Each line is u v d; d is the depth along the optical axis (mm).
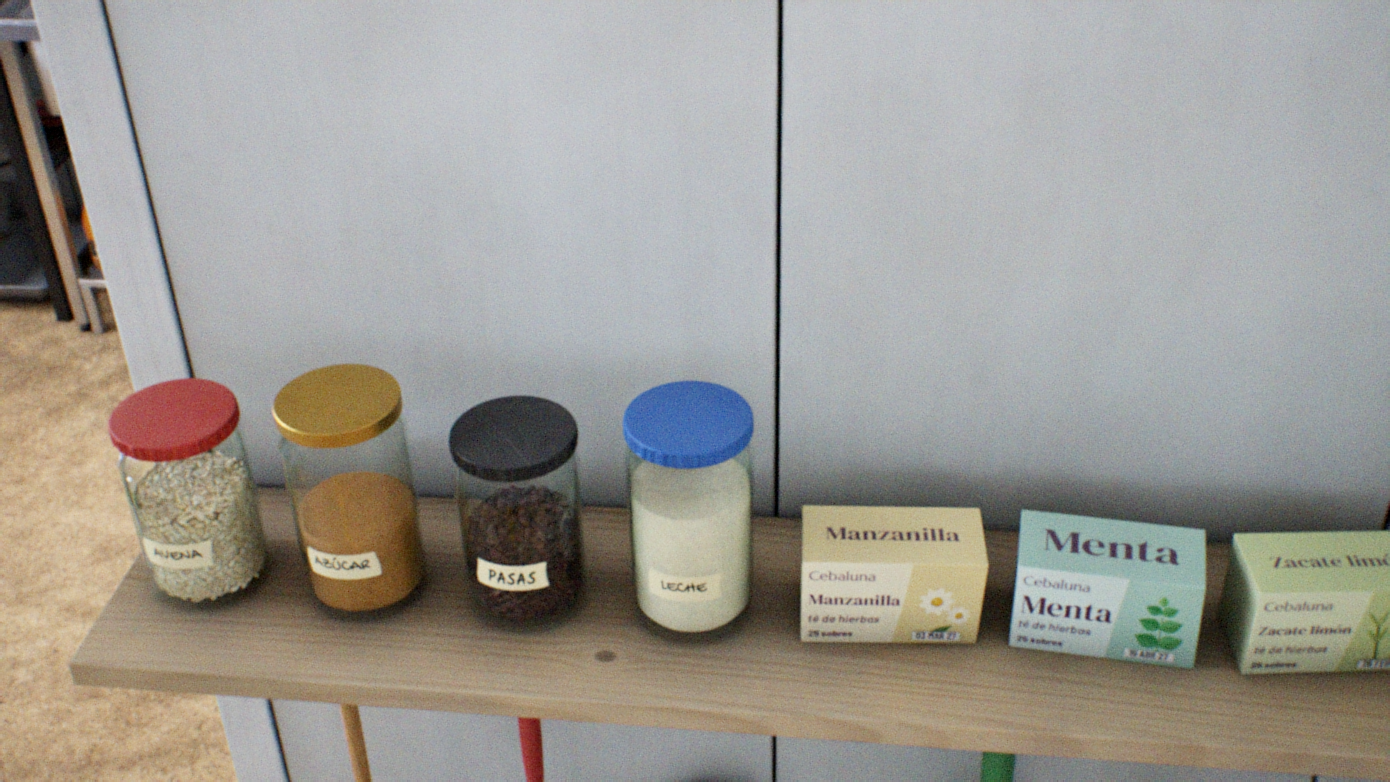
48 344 4363
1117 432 1196
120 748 3116
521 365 1224
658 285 1170
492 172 1133
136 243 1196
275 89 1116
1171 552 1110
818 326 1174
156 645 1157
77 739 3138
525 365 1224
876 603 1125
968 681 1114
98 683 1150
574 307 1189
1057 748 1078
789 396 1212
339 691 1126
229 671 1133
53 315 4491
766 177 1111
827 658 1135
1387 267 1095
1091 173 1081
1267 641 1097
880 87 1064
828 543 1123
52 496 3794
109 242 1199
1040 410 1193
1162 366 1160
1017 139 1074
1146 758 1074
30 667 3309
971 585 1112
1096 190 1088
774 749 1459
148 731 3153
